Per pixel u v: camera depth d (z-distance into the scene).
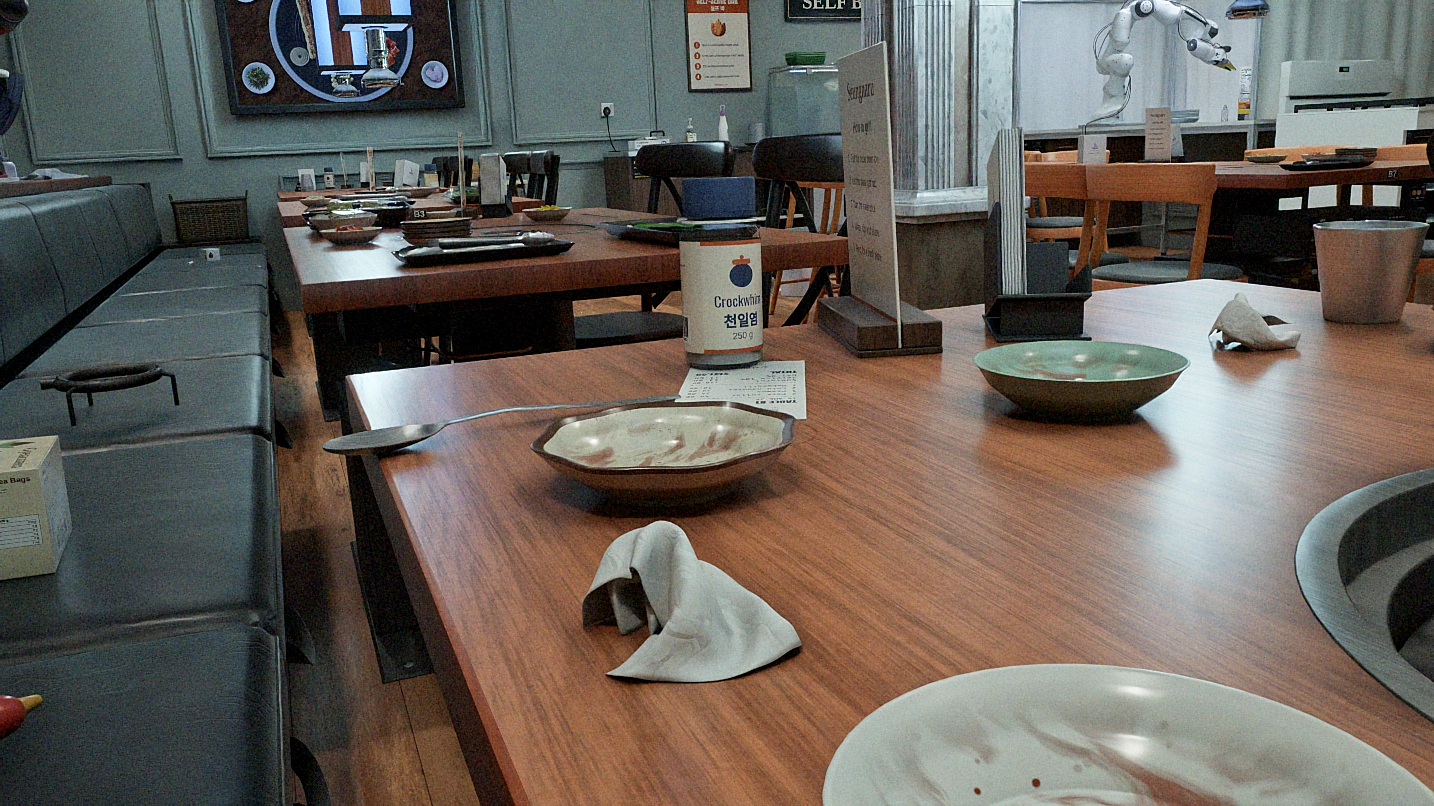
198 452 1.717
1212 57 6.333
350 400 0.773
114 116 6.375
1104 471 0.501
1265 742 0.237
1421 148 3.882
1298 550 0.397
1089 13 7.157
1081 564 0.396
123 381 1.942
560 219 2.543
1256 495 0.460
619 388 0.723
